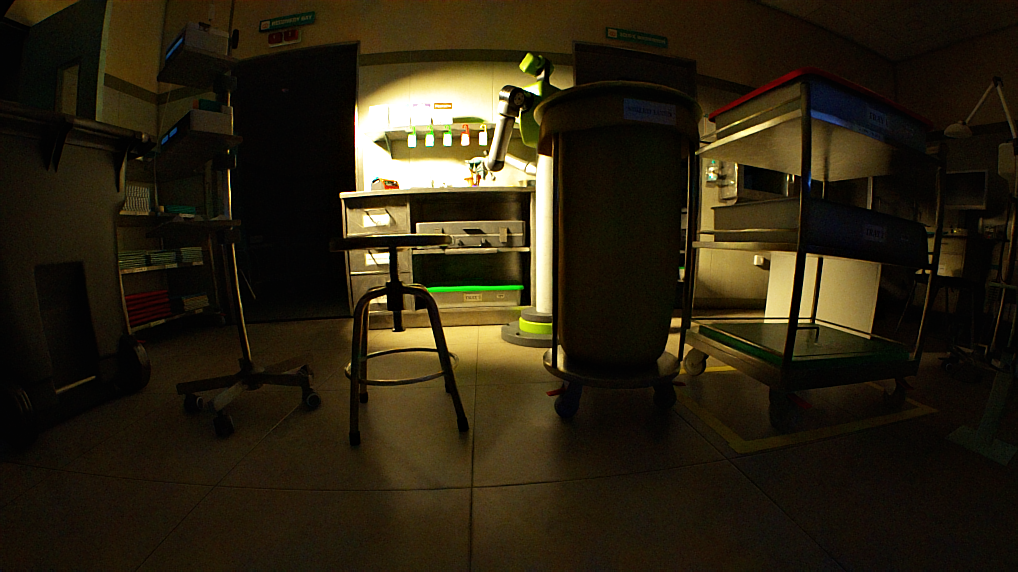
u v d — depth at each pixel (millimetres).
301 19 1950
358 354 872
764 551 528
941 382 1211
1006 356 637
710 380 1340
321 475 751
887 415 963
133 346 1086
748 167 5426
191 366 1489
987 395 1031
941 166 754
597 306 923
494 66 2283
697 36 2359
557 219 906
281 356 1663
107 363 996
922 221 2712
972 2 1286
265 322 2567
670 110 734
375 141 2315
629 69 3985
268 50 1991
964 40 1722
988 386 1122
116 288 1016
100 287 932
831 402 1095
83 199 804
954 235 2080
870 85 2602
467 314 2294
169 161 808
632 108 725
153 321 1747
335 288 5039
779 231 841
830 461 761
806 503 630
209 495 632
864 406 1044
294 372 1431
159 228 739
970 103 1904
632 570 522
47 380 734
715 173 2621
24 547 349
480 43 2223
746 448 856
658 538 587
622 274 882
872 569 441
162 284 2272
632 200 834
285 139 5266
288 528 579
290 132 5397
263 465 766
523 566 538
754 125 915
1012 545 378
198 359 1605
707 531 592
